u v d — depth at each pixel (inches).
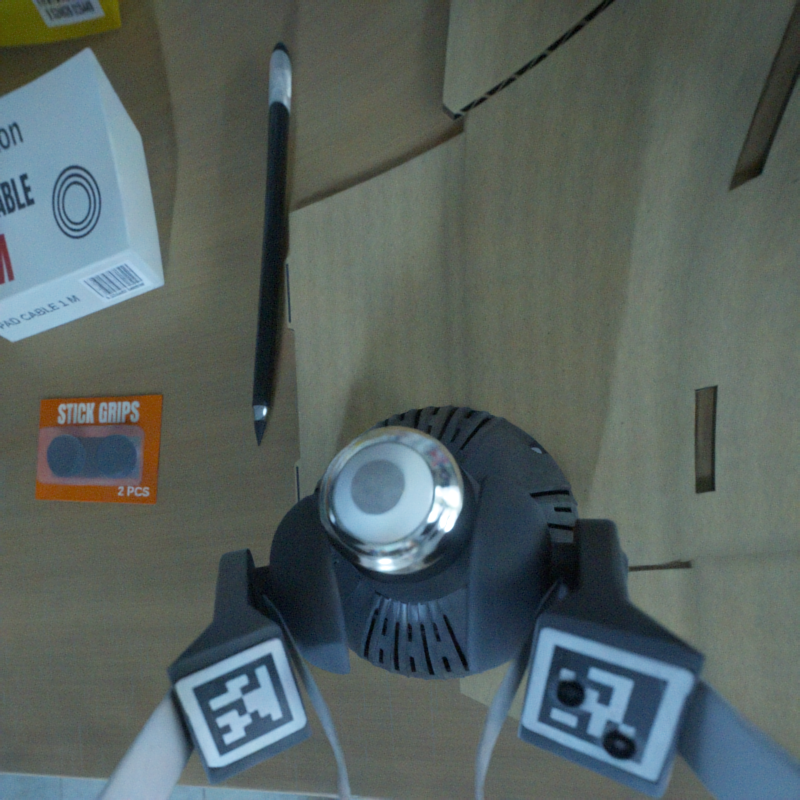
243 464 8.88
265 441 8.74
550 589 3.59
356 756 8.28
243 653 3.21
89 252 8.70
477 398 7.54
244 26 8.77
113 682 9.79
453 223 7.63
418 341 7.79
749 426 6.56
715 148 6.80
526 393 7.32
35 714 10.41
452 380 7.65
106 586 9.82
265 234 8.36
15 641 10.56
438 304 7.70
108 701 9.83
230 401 8.94
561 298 7.18
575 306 7.12
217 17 8.91
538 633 2.99
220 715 3.27
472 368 7.56
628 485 6.93
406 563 3.56
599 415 7.03
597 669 2.81
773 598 6.50
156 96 9.30
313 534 3.78
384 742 8.13
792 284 6.54
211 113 8.98
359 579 5.64
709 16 6.91
